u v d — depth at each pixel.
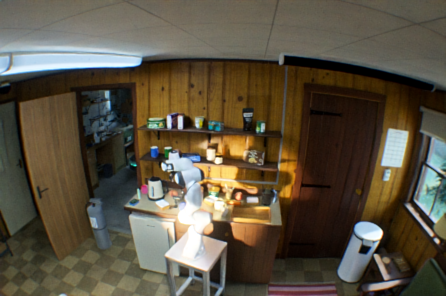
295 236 2.686
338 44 0.813
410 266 1.797
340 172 2.371
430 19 0.261
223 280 2.148
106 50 1.169
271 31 0.754
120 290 2.153
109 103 5.570
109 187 4.520
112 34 0.740
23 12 0.287
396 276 1.590
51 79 2.544
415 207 2.036
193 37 0.952
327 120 2.236
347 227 2.554
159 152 2.606
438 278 1.072
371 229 2.175
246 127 2.259
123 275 2.385
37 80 2.583
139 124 2.542
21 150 2.842
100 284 2.174
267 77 2.203
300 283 2.364
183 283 2.384
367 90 2.065
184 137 2.509
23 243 2.456
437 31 0.299
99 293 2.042
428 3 0.206
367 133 2.199
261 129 2.192
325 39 0.762
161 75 2.343
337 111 2.191
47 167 2.217
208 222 1.786
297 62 1.354
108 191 4.355
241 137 2.420
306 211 2.566
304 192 2.501
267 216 2.170
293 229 2.660
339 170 2.367
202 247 1.859
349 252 2.254
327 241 2.650
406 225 2.101
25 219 2.891
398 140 2.146
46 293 1.796
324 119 2.238
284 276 2.498
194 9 0.510
